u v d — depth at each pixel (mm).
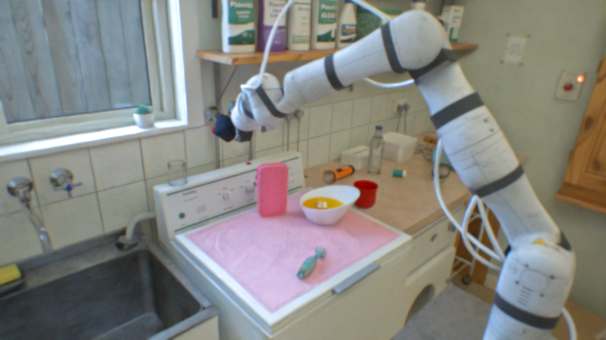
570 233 2066
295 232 1246
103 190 1213
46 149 1055
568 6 1840
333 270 1072
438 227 1642
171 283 1152
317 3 1416
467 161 616
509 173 602
